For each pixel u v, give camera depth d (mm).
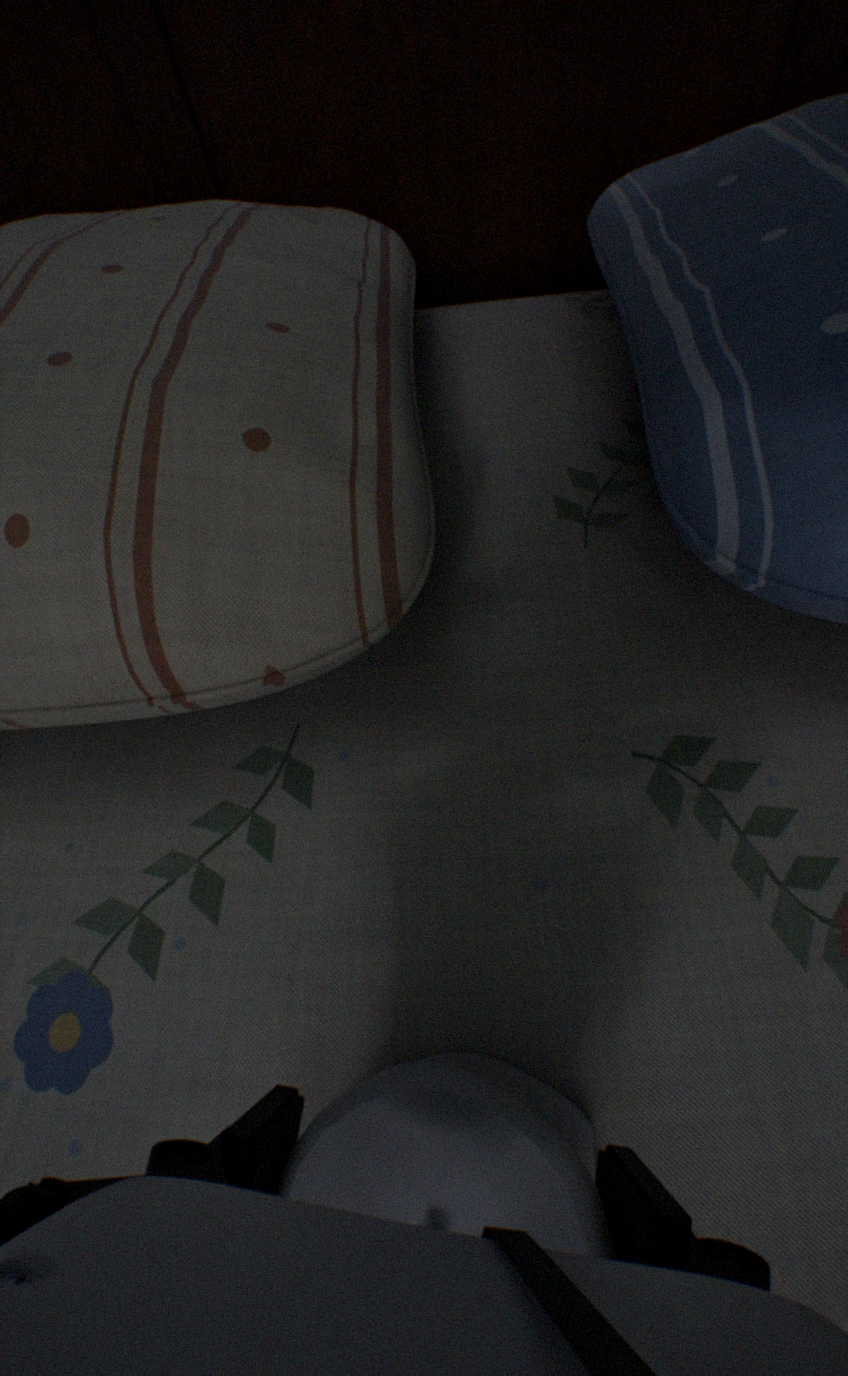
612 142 389
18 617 176
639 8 327
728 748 217
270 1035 181
